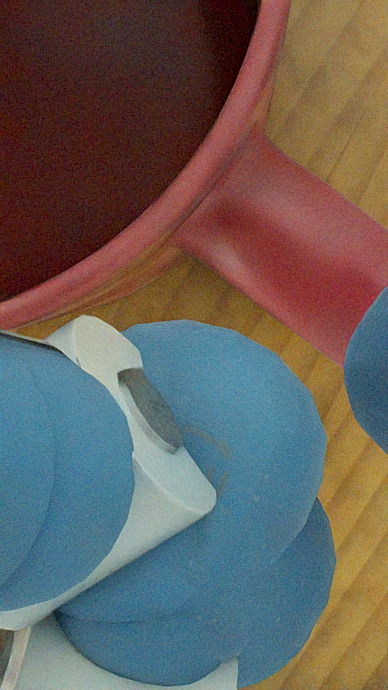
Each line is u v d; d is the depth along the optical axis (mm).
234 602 100
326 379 226
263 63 128
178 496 89
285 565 102
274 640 104
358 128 224
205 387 97
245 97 128
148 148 222
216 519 96
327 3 224
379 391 117
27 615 93
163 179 222
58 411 78
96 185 222
